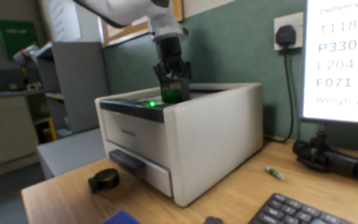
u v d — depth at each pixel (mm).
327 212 306
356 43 359
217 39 759
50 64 1907
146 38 1085
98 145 795
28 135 2333
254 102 519
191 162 369
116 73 1443
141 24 1066
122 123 488
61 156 721
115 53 1385
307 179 423
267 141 639
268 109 675
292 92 607
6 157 2214
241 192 405
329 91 404
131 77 1298
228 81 767
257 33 643
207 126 391
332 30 378
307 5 397
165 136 364
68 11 1876
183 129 346
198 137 376
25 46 2549
